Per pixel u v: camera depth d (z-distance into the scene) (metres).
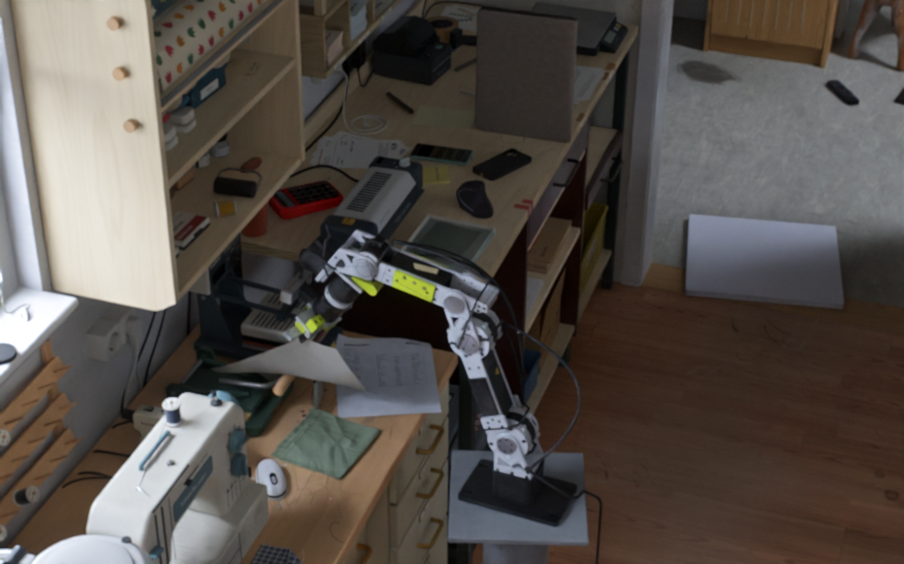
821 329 4.894
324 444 3.191
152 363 3.416
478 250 3.522
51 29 2.652
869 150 5.919
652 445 4.396
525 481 3.039
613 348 4.799
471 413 3.603
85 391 3.149
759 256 5.219
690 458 4.348
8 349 2.739
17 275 2.921
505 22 3.867
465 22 4.634
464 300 2.889
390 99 4.198
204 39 2.830
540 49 3.874
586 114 4.145
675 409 4.539
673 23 6.937
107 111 2.700
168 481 2.635
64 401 3.012
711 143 5.960
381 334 4.126
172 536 2.833
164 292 2.863
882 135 6.025
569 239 4.407
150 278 2.857
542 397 4.584
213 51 2.856
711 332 4.876
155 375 3.398
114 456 3.162
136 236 2.818
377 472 3.124
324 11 3.548
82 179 2.794
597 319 4.934
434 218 3.641
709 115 6.163
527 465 3.029
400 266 2.936
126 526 2.564
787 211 5.522
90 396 3.173
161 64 2.699
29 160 2.801
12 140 2.762
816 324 4.917
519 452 3.015
